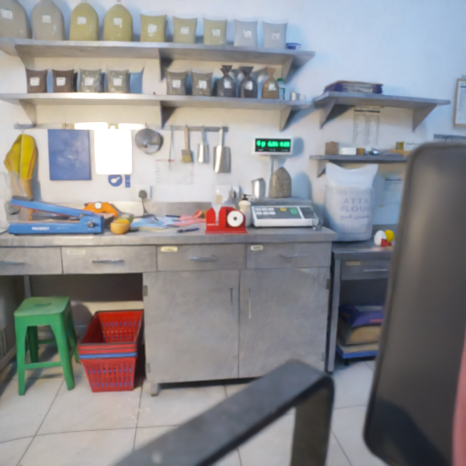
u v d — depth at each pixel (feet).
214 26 6.268
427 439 1.479
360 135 7.660
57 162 6.838
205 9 6.788
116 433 5.148
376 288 8.375
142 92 6.905
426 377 1.488
